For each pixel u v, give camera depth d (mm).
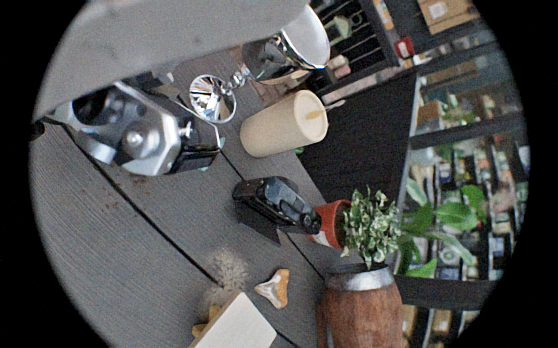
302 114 282
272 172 378
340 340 305
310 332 375
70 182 188
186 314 241
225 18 54
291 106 263
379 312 288
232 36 66
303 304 376
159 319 219
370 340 279
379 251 311
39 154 169
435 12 1237
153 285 224
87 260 185
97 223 199
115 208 213
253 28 65
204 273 286
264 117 300
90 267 186
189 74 299
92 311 176
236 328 219
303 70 202
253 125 316
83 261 183
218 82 320
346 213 345
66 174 186
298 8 62
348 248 350
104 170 212
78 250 182
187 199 269
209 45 66
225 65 346
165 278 234
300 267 386
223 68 342
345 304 307
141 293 213
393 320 288
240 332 221
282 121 274
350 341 291
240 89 359
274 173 381
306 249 405
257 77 224
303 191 427
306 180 440
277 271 337
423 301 438
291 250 378
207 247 276
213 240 283
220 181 306
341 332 302
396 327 288
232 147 329
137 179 233
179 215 259
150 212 237
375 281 310
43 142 173
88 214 194
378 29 1233
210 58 328
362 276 315
